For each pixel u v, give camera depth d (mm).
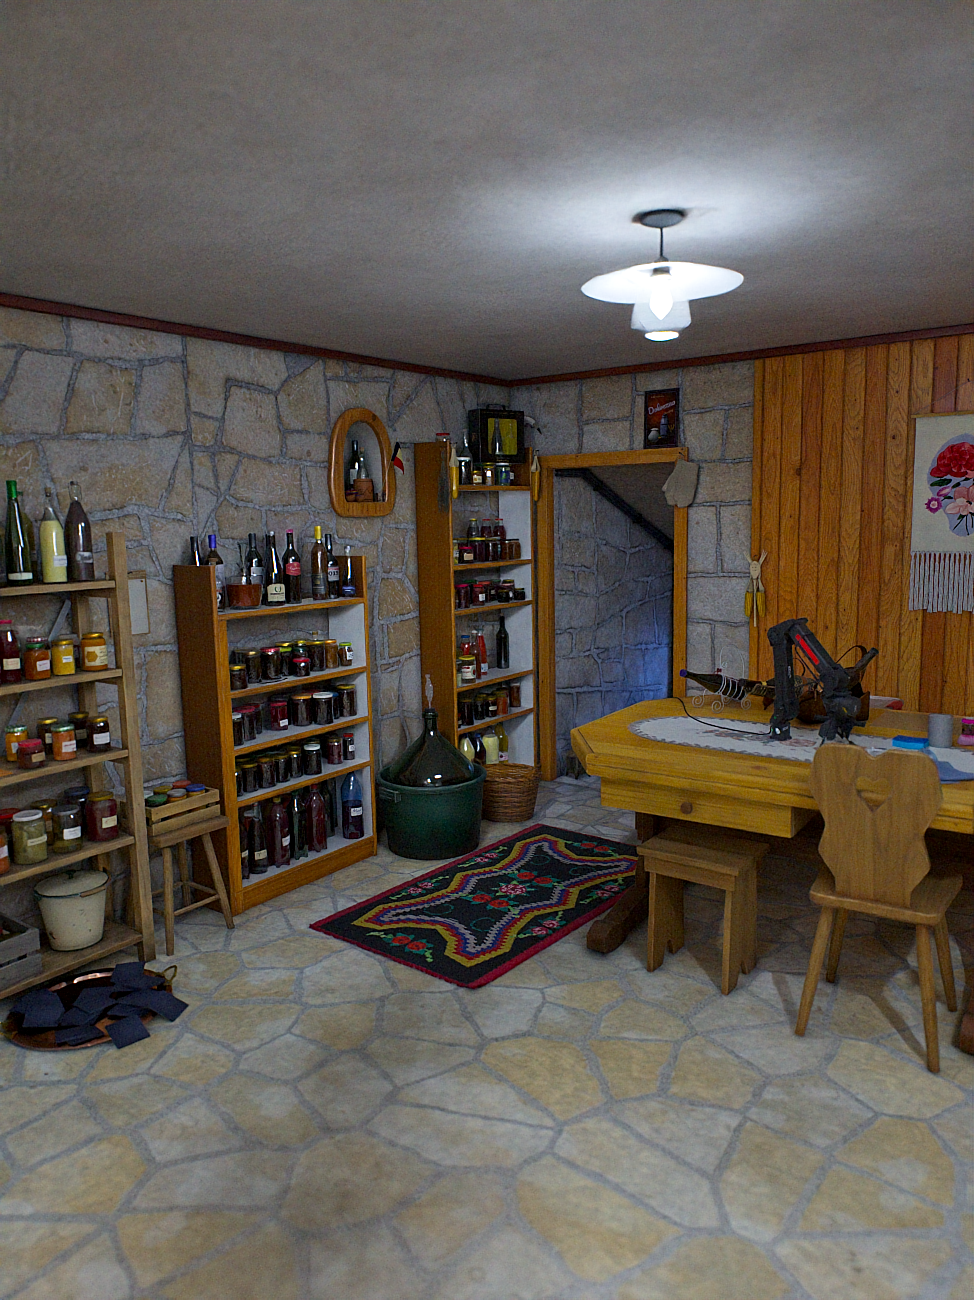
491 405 5258
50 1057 2779
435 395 4875
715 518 4749
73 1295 1921
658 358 4670
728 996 3050
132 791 3267
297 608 3893
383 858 4344
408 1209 2141
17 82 1616
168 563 3675
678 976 3188
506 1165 2279
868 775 2584
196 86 1644
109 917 3510
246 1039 2855
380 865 4260
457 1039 2831
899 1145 2323
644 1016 2939
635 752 3147
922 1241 2018
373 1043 2819
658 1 1400
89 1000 3058
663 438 4843
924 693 4237
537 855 4323
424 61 1570
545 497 5304
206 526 3806
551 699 5479
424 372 4751
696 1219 2094
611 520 5916
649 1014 2951
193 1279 1956
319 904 3840
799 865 4159
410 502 4773
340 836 4354
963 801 2556
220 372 3806
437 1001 3055
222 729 3628
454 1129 2416
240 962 3353
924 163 2084
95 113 1744
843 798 2639
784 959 3292
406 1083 2618
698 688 4920
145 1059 2759
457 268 2891
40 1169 2298
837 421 4314
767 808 2868
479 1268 1969
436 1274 1956
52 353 3254
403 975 3232
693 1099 2521
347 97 1699
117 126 1804
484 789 4806
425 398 4811
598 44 1525
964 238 2676
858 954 3318
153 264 2777
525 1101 2526
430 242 2610
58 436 3291
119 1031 2867
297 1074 2670
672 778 2979
